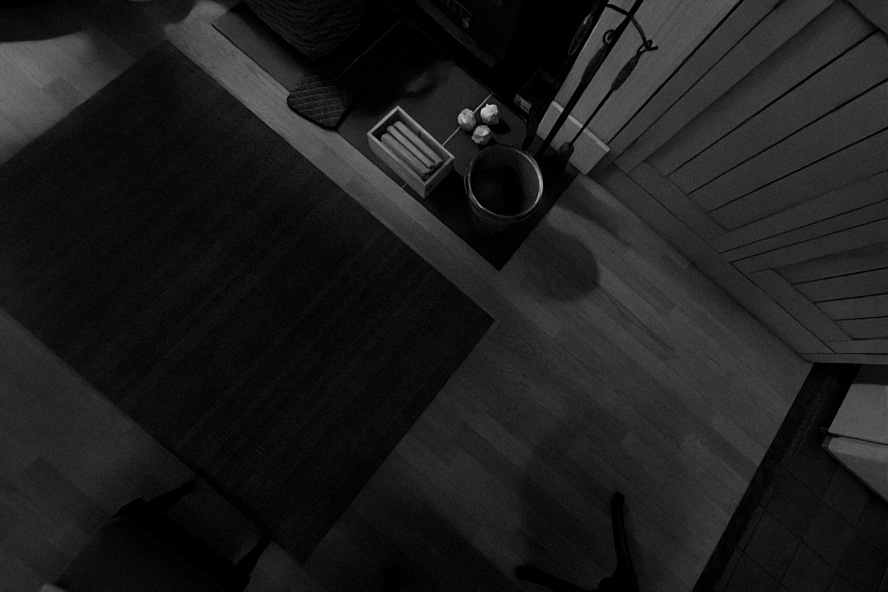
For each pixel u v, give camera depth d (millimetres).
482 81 1190
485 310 1076
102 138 1002
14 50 1012
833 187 750
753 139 781
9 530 843
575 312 1113
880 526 1137
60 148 983
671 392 1114
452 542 965
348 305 1020
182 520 892
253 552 825
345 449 961
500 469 1011
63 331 916
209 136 1042
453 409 1019
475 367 1046
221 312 973
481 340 1060
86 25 1050
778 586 1064
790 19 595
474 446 1011
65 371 908
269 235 1021
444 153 1049
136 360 928
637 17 741
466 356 1042
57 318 919
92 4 1062
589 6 1121
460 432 1012
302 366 979
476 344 1057
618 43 806
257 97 1085
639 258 1171
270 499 919
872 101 611
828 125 676
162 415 917
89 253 952
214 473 912
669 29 720
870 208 729
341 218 1056
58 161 977
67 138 990
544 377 1068
